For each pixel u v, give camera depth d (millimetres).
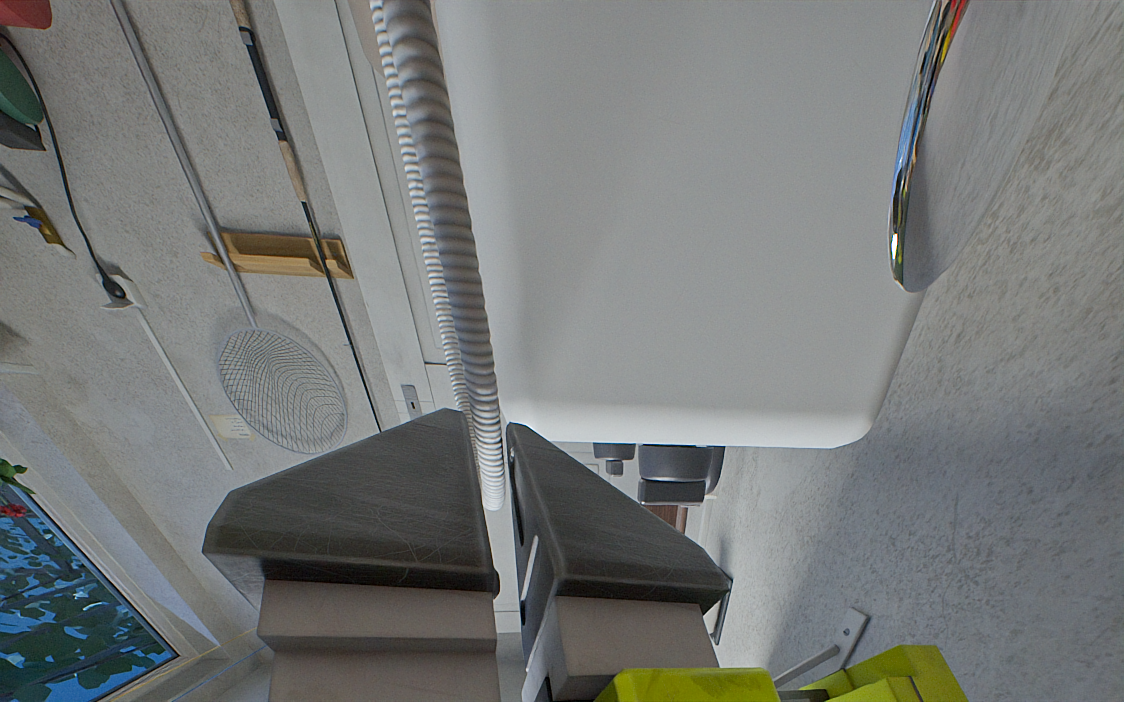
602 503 66
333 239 1111
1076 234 169
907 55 86
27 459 1301
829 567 352
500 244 95
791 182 96
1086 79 164
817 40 83
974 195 54
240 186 1038
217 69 925
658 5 77
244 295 1132
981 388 212
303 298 1184
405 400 1229
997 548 207
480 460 80
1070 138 170
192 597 1705
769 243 102
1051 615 184
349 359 1283
